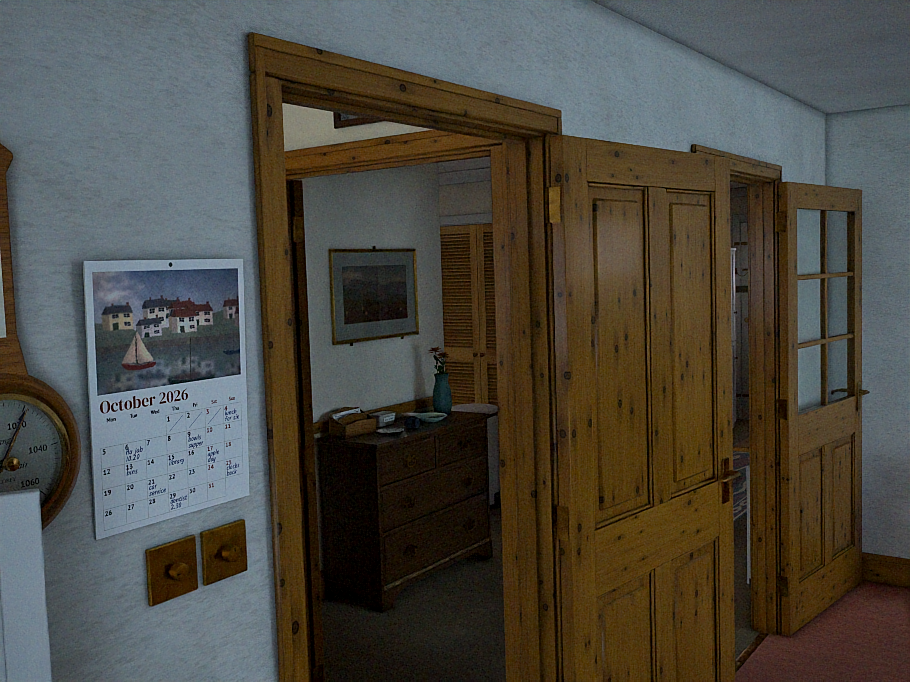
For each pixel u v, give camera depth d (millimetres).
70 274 1225
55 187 1206
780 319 3886
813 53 3192
